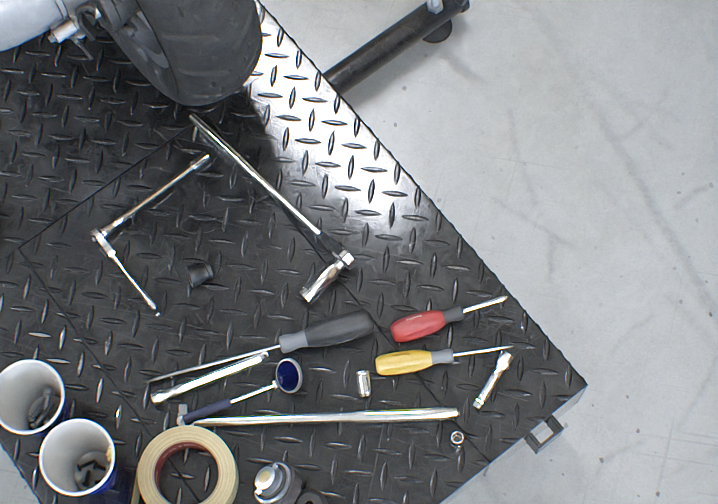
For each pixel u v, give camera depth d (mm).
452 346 1570
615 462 1705
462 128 1878
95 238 1602
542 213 1830
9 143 1677
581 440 1717
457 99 1894
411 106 1892
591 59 1914
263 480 1472
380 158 1658
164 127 1678
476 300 1590
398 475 1518
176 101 1583
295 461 1526
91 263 1617
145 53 1627
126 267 1614
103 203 1645
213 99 1541
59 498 1514
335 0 1956
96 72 1710
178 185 1651
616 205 1832
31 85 1706
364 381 1537
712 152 1858
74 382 1563
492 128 1877
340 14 1948
